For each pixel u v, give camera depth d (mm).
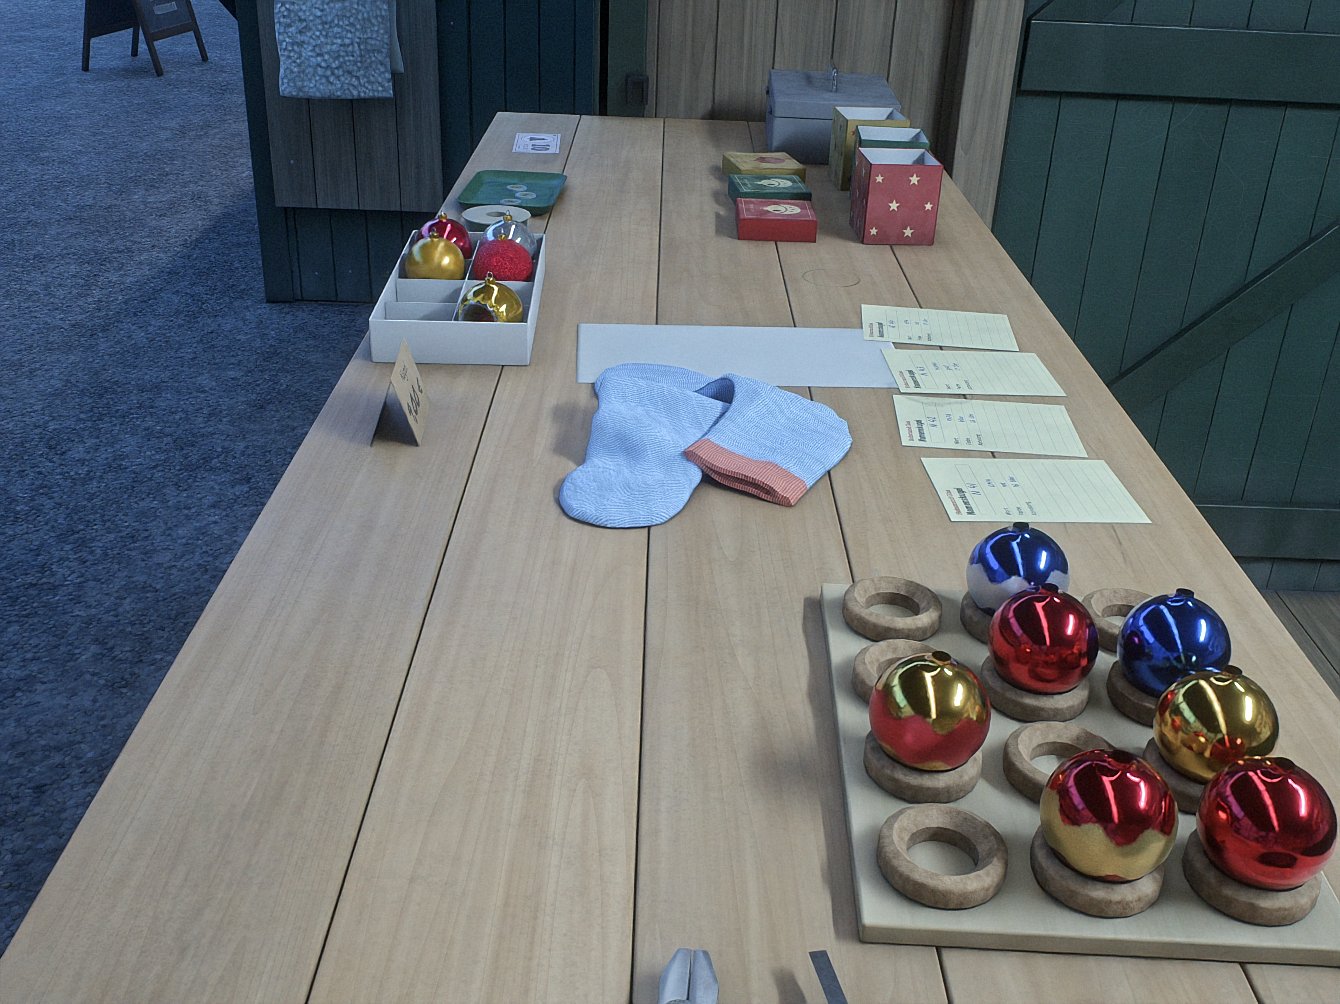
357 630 807
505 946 588
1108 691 750
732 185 1723
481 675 771
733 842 653
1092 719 734
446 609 832
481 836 651
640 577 876
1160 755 682
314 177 3779
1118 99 2222
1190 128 2242
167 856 629
